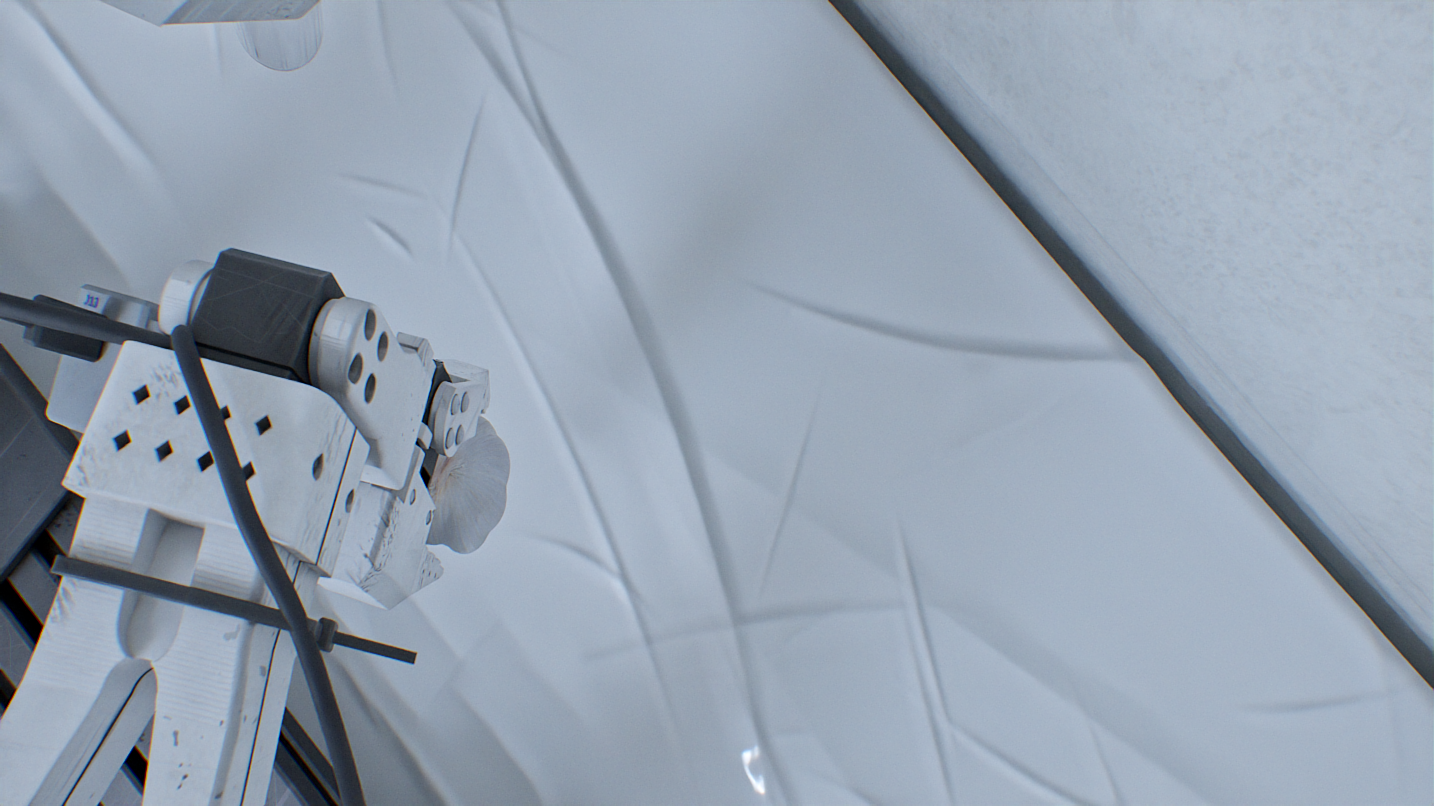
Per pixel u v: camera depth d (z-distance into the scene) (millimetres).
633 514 416
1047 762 401
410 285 433
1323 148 289
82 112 444
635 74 451
